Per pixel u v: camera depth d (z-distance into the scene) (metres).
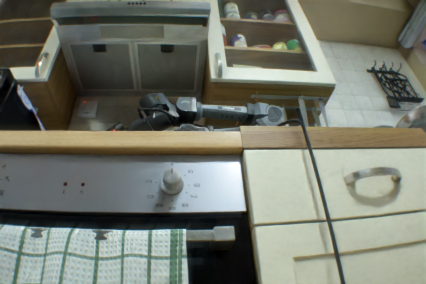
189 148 0.548
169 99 1.423
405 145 0.596
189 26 1.123
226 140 0.562
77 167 0.521
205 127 0.818
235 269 0.446
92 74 1.285
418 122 1.215
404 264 0.451
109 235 0.405
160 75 1.321
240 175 0.543
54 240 0.382
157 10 1.057
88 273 0.375
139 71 1.291
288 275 0.429
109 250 0.395
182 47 1.205
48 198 0.481
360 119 1.466
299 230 0.472
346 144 0.582
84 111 1.307
